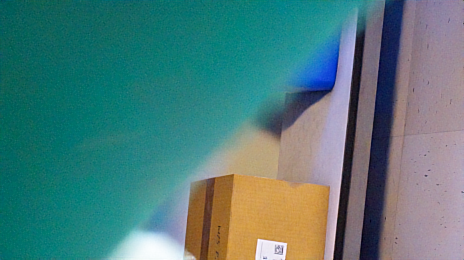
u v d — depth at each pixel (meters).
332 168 2.401
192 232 2.517
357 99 2.377
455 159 2.358
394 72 2.651
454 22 2.433
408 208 2.508
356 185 2.379
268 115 2.787
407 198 2.518
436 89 2.466
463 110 2.355
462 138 2.344
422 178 2.470
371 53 2.404
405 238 2.503
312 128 2.519
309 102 2.552
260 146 2.776
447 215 2.357
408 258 2.479
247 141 2.766
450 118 2.398
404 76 2.604
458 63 2.397
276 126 2.792
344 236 2.364
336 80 2.440
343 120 2.383
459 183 2.332
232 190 2.329
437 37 2.491
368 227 2.666
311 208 2.382
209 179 2.460
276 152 2.789
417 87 2.543
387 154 2.629
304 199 2.378
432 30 2.515
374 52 2.407
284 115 2.672
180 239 2.700
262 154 2.777
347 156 2.362
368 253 2.649
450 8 2.456
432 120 2.464
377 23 2.412
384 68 2.699
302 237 2.369
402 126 2.582
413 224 2.479
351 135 2.367
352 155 2.379
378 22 2.413
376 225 2.632
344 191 2.356
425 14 2.553
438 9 2.503
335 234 2.348
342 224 2.351
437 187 2.409
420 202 2.465
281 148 2.662
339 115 2.404
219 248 2.352
